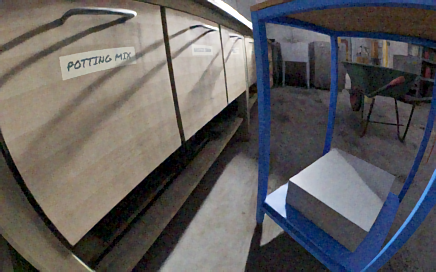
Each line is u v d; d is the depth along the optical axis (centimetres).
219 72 71.1
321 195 42.5
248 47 118.1
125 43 27.8
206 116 63.0
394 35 29.5
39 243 13.6
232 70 86.5
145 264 51.0
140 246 40.4
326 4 19.5
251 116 183.2
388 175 40.5
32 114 14.4
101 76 24.5
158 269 49.3
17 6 8.0
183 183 66.1
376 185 38.9
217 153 85.1
